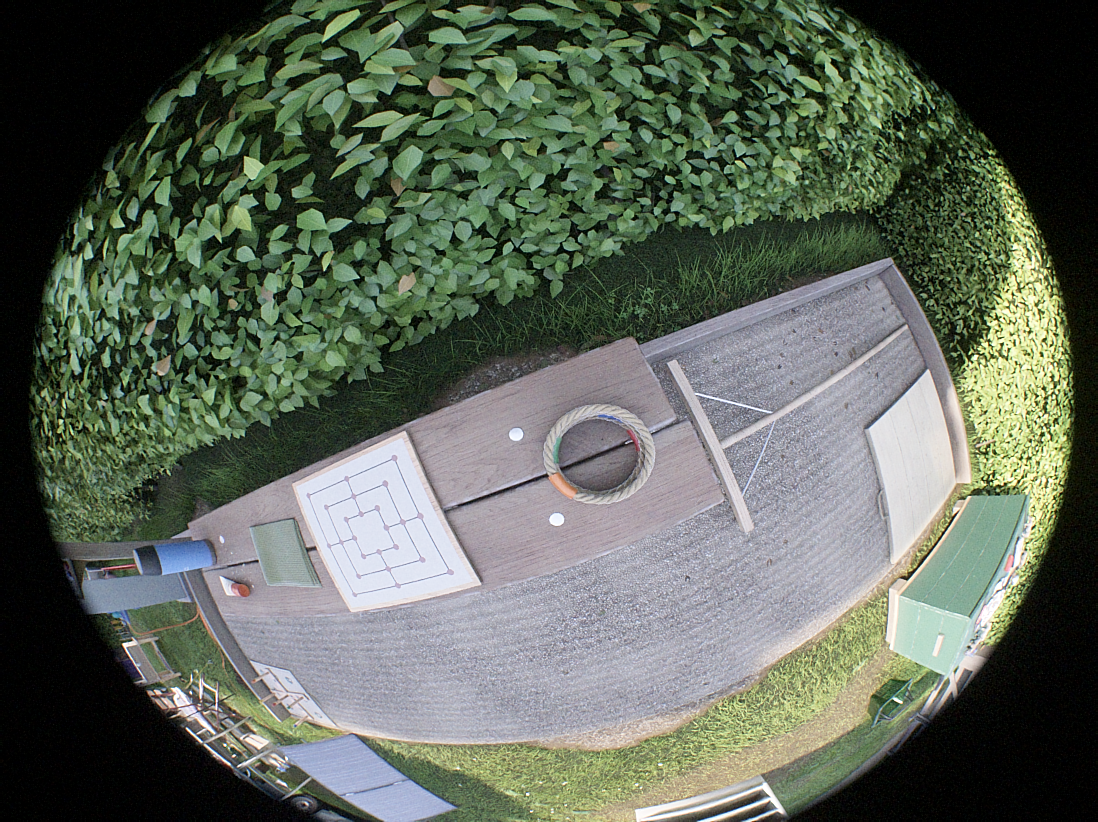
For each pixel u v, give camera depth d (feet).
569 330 3.149
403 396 3.115
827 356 2.921
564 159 1.526
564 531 1.435
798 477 2.690
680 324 3.098
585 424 1.533
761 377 2.927
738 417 2.864
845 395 2.814
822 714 1.655
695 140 1.511
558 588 2.642
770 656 2.227
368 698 2.311
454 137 1.028
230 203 0.828
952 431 2.380
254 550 1.467
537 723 2.223
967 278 1.703
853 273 2.707
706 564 2.595
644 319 3.132
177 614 2.447
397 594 1.364
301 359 2.198
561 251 3.350
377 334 2.843
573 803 1.543
